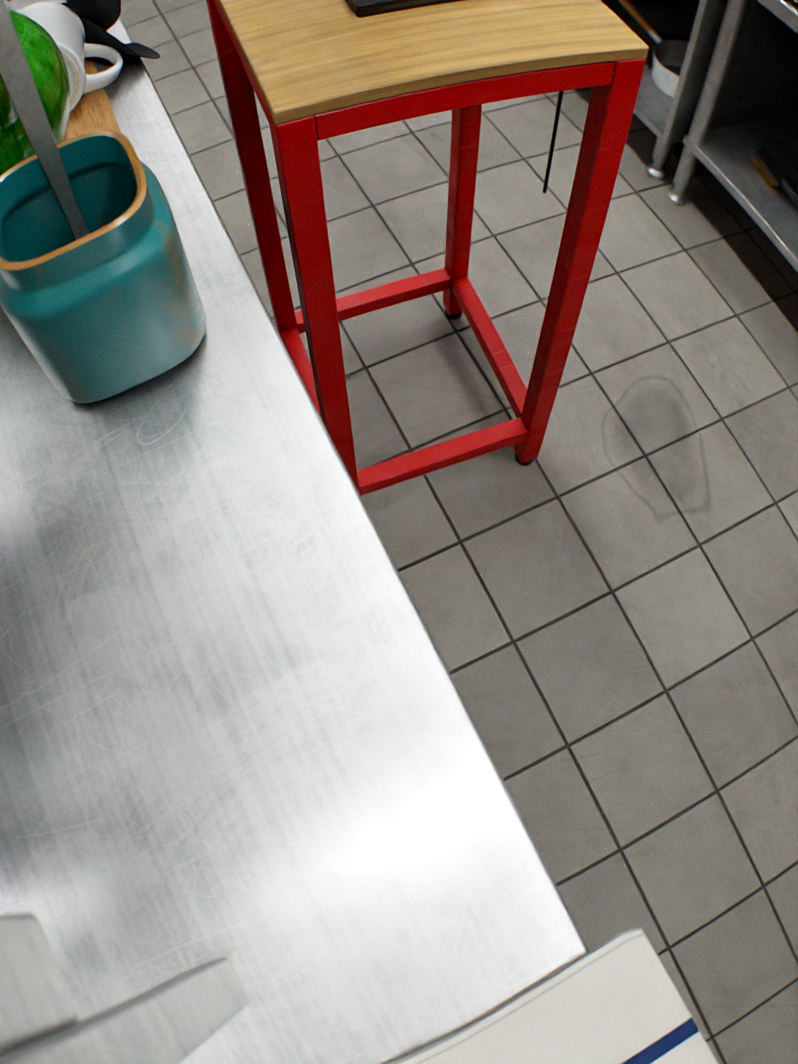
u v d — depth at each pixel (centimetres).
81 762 44.2
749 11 128.2
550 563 143.3
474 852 42.2
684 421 153.1
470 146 117.9
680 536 144.5
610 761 130.5
